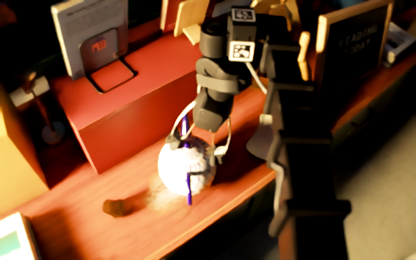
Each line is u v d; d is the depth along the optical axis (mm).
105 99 708
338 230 225
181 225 724
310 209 229
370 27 915
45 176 792
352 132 1236
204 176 683
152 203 757
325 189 249
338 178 1434
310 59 1113
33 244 644
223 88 449
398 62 1138
